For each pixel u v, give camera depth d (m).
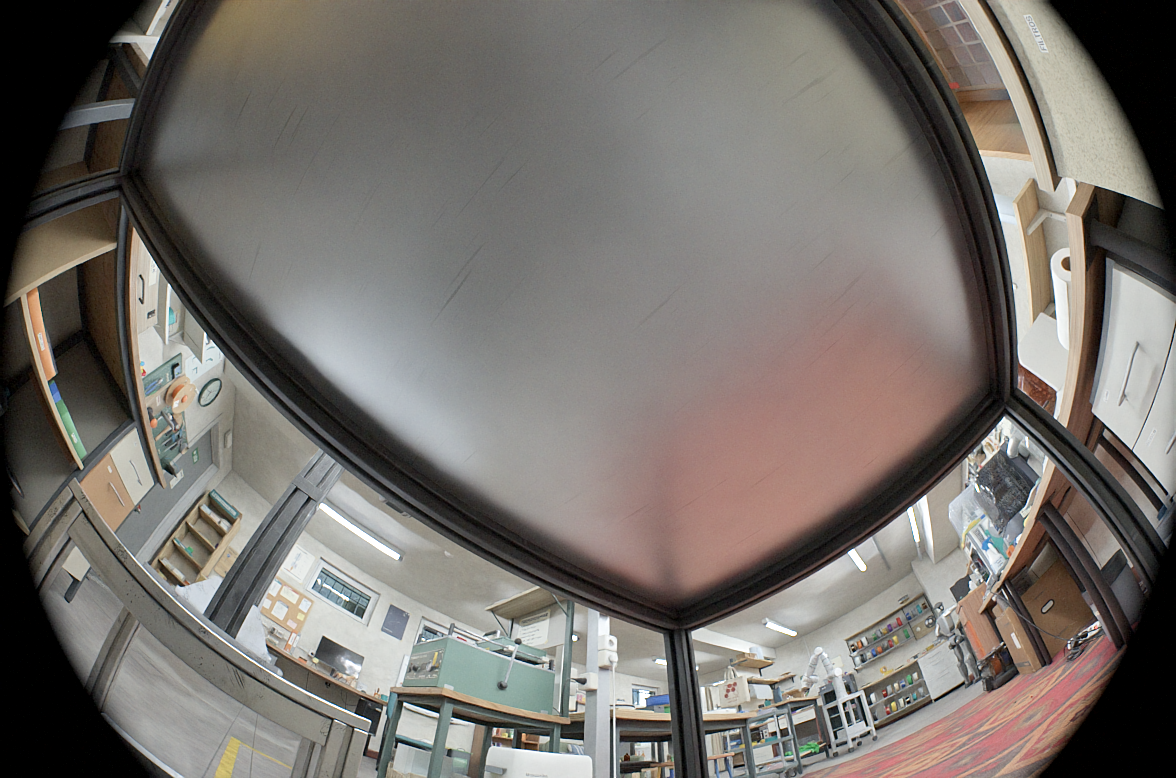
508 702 1.073
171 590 0.153
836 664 3.690
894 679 2.739
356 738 0.178
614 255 0.252
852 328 0.272
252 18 0.097
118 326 0.350
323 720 0.171
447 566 3.184
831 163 0.204
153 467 0.703
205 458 2.158
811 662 2.866
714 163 0.215
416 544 3.018
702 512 0.387
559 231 0.244
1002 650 0.831
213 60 0.107
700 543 0.419
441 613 3.883
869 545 3.120
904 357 0.284
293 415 0.291
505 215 0.238
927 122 0.156
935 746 0.510
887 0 0.090
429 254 0.251
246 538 2.476
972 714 0.562
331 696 2.036
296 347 0.289
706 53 0.171
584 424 0.326
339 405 0.324
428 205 0.231
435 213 0.235
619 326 0.280
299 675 1.947
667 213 0.236
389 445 0.348
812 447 0.340
